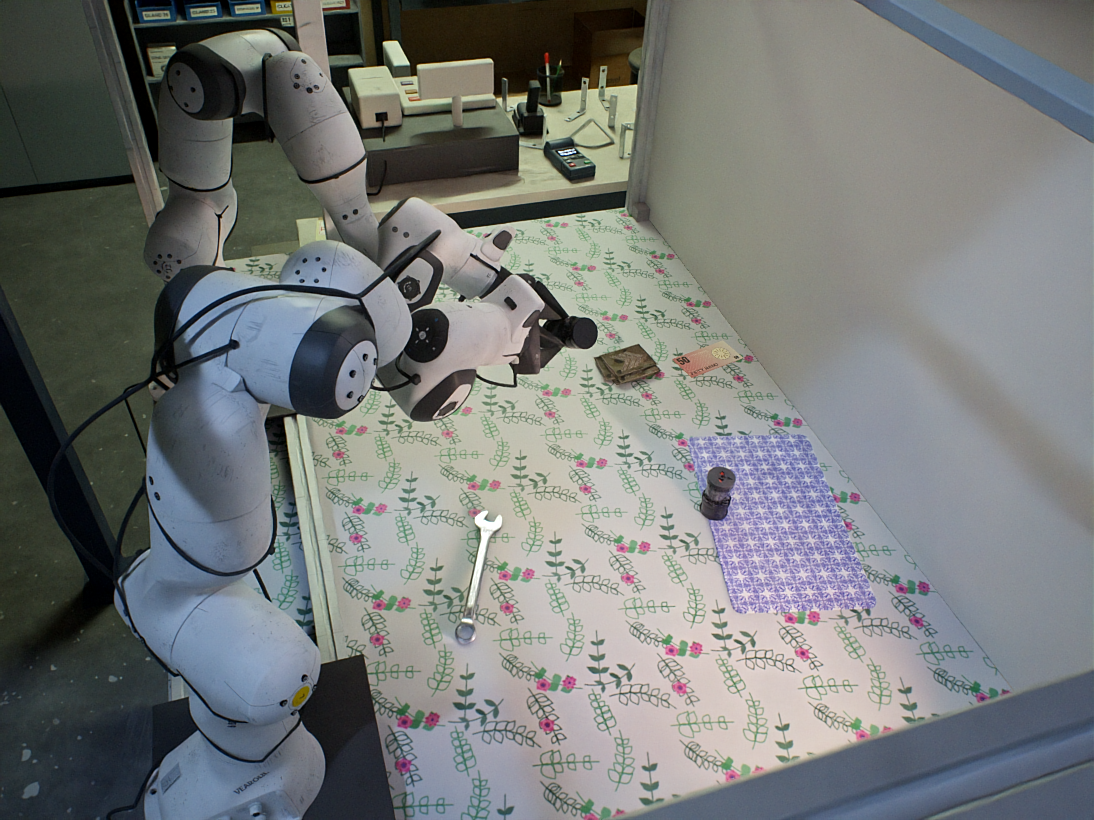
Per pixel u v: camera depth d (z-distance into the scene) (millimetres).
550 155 2465
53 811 2023
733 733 1280
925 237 1352
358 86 2330
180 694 1252
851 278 1548
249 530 828
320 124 1239
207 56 1218
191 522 793
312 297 823
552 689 1322
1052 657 1259
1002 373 1252
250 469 798
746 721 1294
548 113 2716
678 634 1400
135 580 914
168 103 1340
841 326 1602
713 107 1906
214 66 1216
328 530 1531
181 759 1086
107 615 2412
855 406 1605
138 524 2649
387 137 2320
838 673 1358
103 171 4060
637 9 4931
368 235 1400
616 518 1573
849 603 1450
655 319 2017
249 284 816
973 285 1275
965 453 1353
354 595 1434
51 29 3627
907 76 1327
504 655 1362
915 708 1319
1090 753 264
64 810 2026
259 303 797
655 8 2004
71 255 3692
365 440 1697
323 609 1373
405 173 2334
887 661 1376
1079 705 265
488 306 1209
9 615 2402
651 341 1956
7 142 3855
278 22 4289
